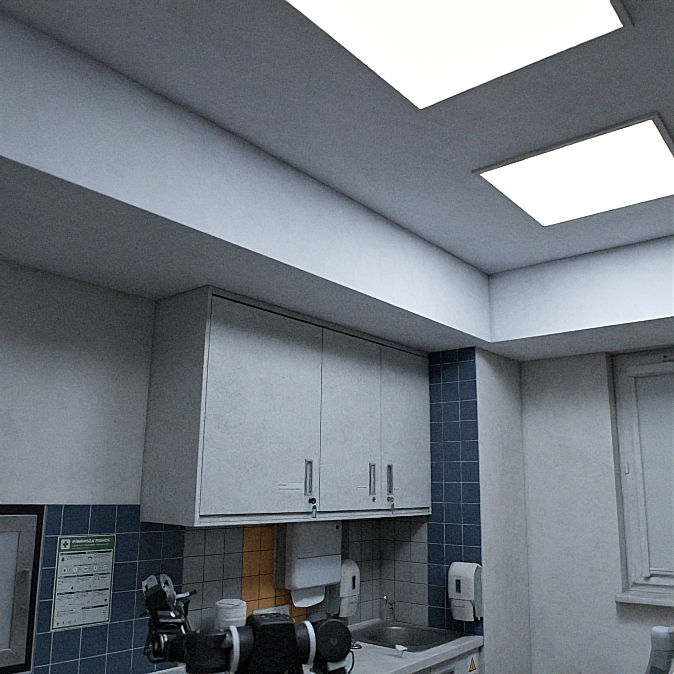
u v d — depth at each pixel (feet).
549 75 5.224
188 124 5.787
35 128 4.613
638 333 9.303
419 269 8.631
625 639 9.520
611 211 7.734
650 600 9.178
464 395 10.258
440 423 10.452
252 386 7.594
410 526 10.456
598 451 10.358
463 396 10.267
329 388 8.690
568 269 9.420
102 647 6.735
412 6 4.442
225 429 7.180
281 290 7.480
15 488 6.312
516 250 9.213
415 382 10.394
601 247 9.023
